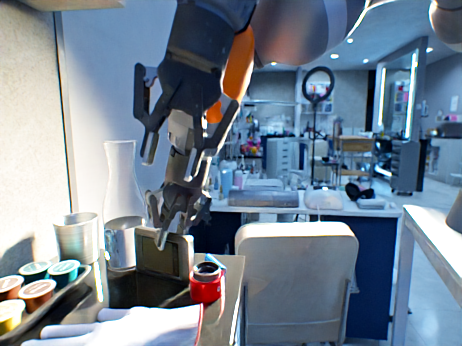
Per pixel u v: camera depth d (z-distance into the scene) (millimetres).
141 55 1077
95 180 796
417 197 4970
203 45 297
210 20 295
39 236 600
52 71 630
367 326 1574
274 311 1052
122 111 940
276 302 1037
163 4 1298
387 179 6265
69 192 690
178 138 433
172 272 521
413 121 5201
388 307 1543
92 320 420
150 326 365
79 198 728
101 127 821
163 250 523
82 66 732
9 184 528
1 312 383
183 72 324
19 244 551
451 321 1836
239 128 5204
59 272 487
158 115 329
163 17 1301
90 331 382
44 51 606
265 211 1506
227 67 391
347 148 4261
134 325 372
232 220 2084
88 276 542
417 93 5108
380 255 1505
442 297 2091
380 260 1509
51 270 493
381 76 6672
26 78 562
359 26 4464
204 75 324
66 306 453
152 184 1201
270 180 1829
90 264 589
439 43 5405
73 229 559
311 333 1119
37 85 589
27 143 566
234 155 3689
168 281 525
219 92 327
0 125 508
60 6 563
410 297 2092
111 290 496
